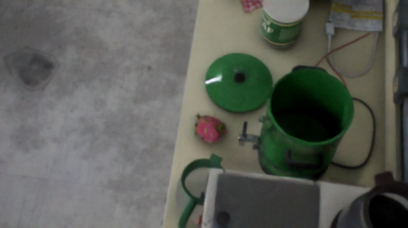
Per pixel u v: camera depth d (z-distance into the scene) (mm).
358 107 1898
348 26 2020
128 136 2828
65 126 2839
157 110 2891
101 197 2695
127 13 3128
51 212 2657
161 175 2749
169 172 2757
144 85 2948
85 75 2961
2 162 2751
